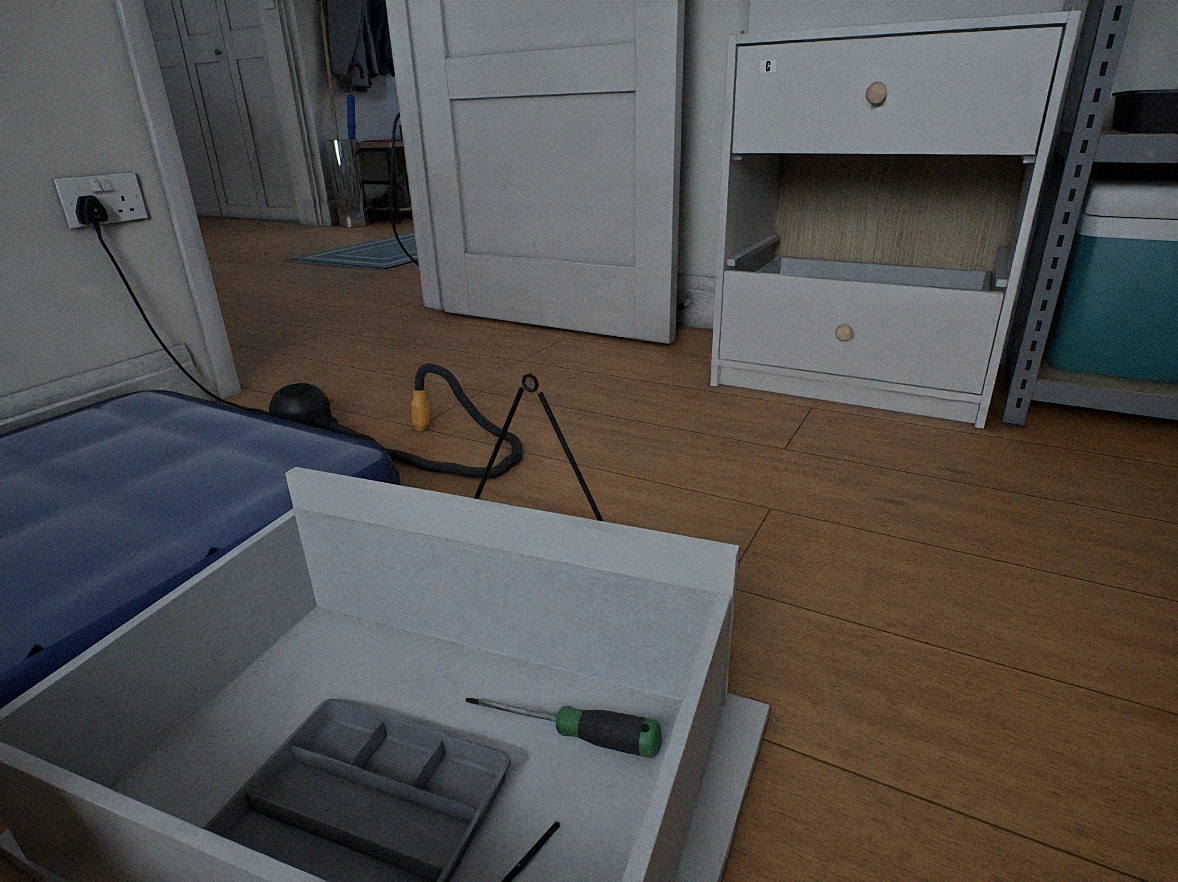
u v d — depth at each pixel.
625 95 1.673
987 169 1.501
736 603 0.883
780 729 0.701
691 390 1.565
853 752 0.674
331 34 3.867
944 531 1.021
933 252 1.614
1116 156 1.118
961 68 1.142
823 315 1.406
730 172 1.394
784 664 0.784
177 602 0.669
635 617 0.685
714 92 1.765
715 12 1.692
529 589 0.720
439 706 0.709
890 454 1.252
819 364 1.449
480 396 1.563
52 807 0.496
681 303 1.965
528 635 0.749
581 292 1.935
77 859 0.524
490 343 1.929
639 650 0.701
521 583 0.721
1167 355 1.248
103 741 0.614
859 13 1.512
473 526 0.729
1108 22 1.059
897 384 1.389
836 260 1.724
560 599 0.711
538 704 0.708
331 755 0.654
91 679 0.596
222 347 1.562
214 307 1.528
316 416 1.343
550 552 0.706
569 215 1.877
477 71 1.837
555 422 0.746
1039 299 1.246
